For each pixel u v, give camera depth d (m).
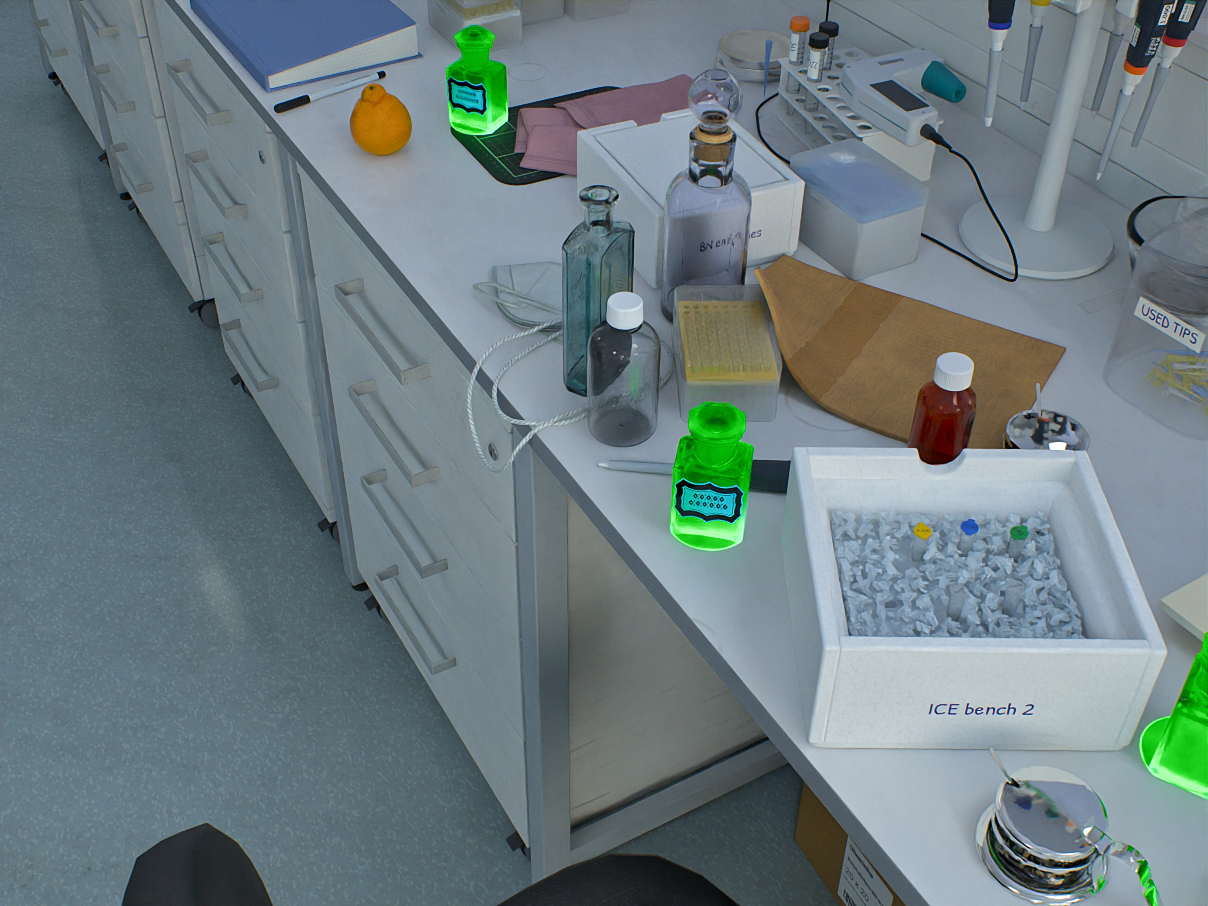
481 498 1.519
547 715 1.581
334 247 1.721
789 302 1.336
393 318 1.592
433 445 1.613
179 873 0.711
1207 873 0.877
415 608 1.951
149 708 2.108
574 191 1.531
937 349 1.302
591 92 1.714
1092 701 0.912
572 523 1.487
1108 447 1.200
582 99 1.695
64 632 2.225
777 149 1.612
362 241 1.490
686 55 1.807
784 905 1.862
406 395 1.646
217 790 1.995
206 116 1.972
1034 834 0.849
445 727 2.086
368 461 1.920
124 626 2.236
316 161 1.578
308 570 2.338
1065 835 0.848
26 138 3.507
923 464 1.038
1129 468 1.179
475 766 2.032
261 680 2.153
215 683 2.147
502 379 1.266
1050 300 1.375
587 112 1.648
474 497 1.535
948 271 1.414
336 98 1.700
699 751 1.898
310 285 1.900
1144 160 1.474
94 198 3.281
